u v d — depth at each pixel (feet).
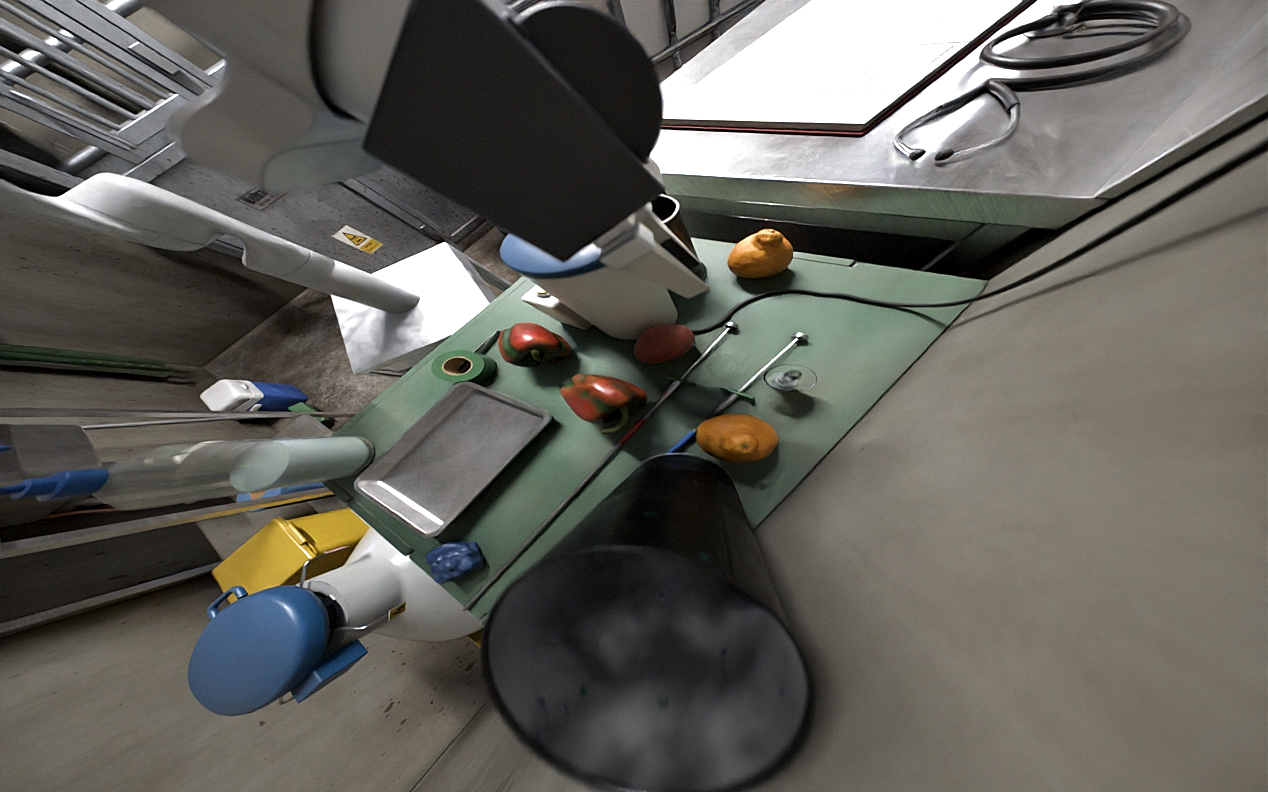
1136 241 0.533
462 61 0.232
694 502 0.492
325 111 0.289
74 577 2.333
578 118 0.269
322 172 0.366
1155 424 0.280
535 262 0.645
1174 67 0.828
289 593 1.400
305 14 0.208
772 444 0.769
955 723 0.226
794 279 1.130
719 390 1.028
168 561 2.671
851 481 0.646
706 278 1.227
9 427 2.463
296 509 3.731
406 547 1.074
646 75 0.271
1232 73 0.671
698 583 0.558
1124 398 0.323
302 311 6.602
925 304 0.924
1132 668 0.185
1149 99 0.808
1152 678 0.176
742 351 1.065
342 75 0.252
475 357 1.228
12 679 1.775
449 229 5.645
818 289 1.090
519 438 1.124
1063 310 0.539
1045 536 0.278
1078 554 0.249
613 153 0.298
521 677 0.326
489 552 0.995
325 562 2.644
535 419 1.140
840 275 1.091
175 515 2.152
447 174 0.317
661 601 0.515
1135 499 0.248
